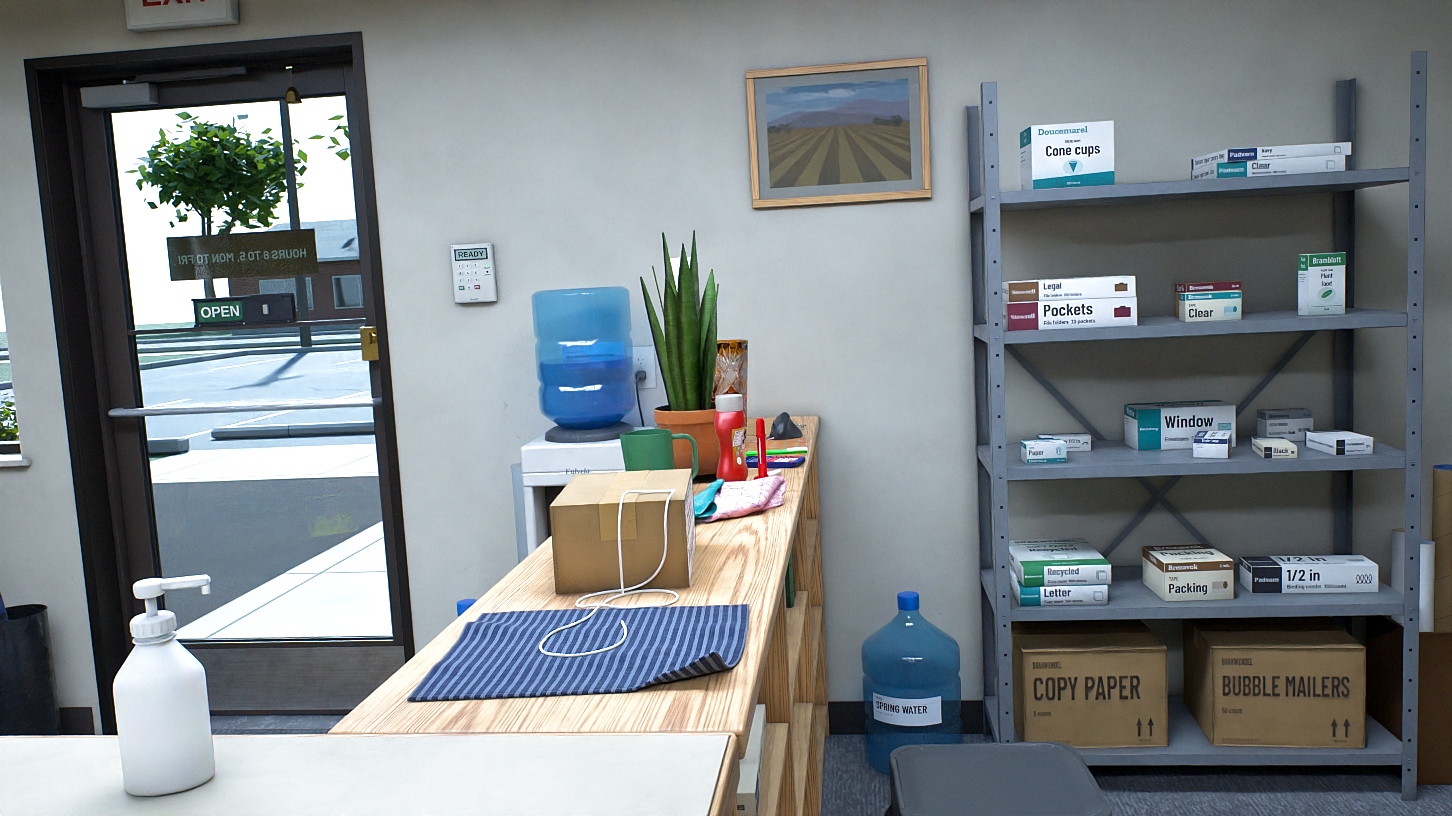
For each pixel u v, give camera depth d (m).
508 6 3.171
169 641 0.944
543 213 3.227
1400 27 2.915
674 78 3.141
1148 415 2.898
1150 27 2.984
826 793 2.932
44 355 3.454
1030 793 2.179
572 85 3.176
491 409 3.311
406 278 3.295
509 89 3.198
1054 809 2.110
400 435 3.352
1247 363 3.053
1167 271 3.050
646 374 3.239
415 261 3.286
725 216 3.169
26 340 3.455
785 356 3.194
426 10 3.199
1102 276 2.857
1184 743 2.844
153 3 3.241
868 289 3.146
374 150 3.263
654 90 3.151
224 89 3.443
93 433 3.538
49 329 3.442
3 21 3.347
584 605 1.409
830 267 3.151
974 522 3.186
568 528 1.478
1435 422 3.015
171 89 3.462
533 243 3.240
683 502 1.473
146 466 3.629
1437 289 2.977
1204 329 2.663
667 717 1.049
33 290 3.434
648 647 1.242
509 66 3.190
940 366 3.148
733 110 3.133
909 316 3.142
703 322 2.343
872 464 3.201
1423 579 2.783
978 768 2.298
